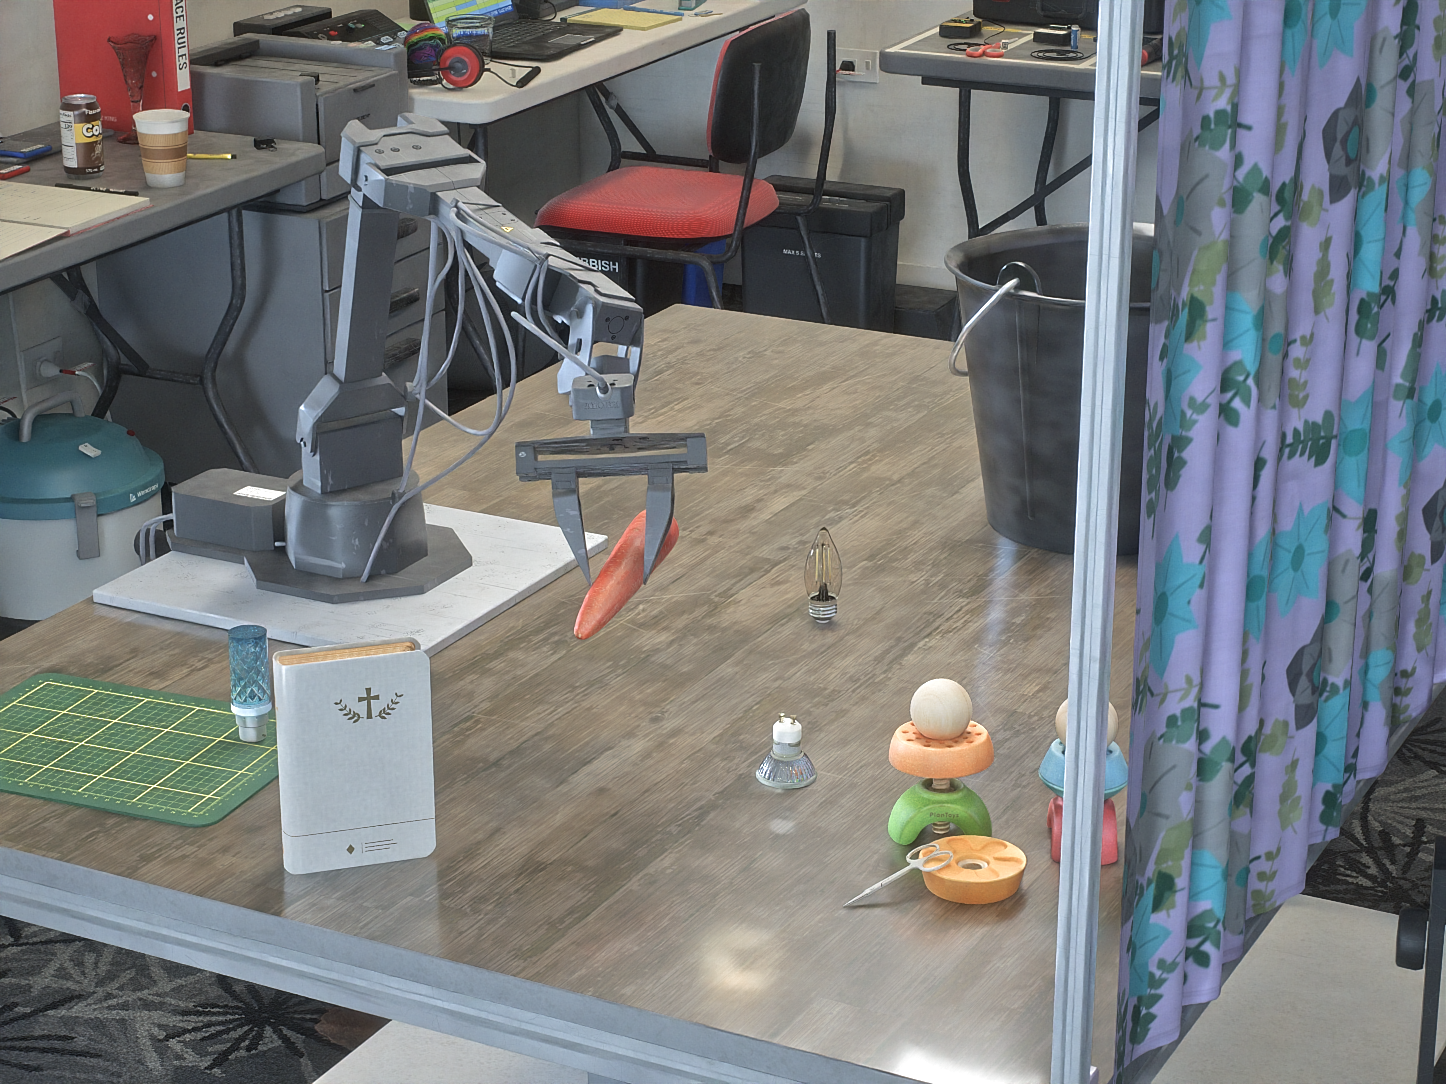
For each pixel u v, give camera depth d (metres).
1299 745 2.149
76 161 4.849
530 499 3.026
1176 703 1.899
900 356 3.514
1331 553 2.194
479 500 3.023
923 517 2.978
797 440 3.212
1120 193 1.690
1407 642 2.469
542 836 2.285
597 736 2.464
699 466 2.346
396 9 6.347
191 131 5.193
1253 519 1.983
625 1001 2.040
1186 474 1.845
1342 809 2.458
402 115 2.621
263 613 2.691
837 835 2.288
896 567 2.843
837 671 2.598
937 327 6.656
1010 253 2.993
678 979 2.070
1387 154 2.108
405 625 2.664
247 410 5.400
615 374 2.294
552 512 2.989
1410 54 2.149
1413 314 2.267
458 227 2.491
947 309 6.715
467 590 2.747
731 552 2.881
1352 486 2.185
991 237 2.985
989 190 6.771
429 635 2.642
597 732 2.472
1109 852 2.240
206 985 3.837
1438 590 2.488
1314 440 2.067
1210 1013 3.298
